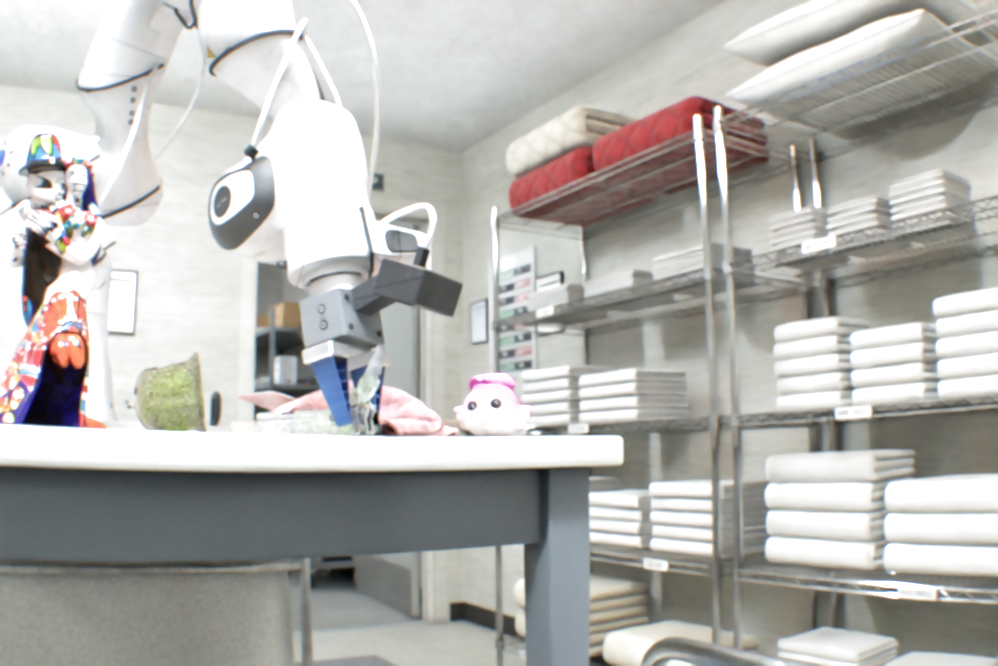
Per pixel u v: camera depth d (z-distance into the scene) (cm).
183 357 360.7
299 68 90.3
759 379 266.6
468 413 86.7
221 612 147.0
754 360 269.1
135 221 112.6
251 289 381.0
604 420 276.4
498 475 80.8
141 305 353.3
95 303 102.2
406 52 330.0
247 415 372.4
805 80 203.8
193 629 143.5
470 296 432.7
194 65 330.1
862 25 192.7
